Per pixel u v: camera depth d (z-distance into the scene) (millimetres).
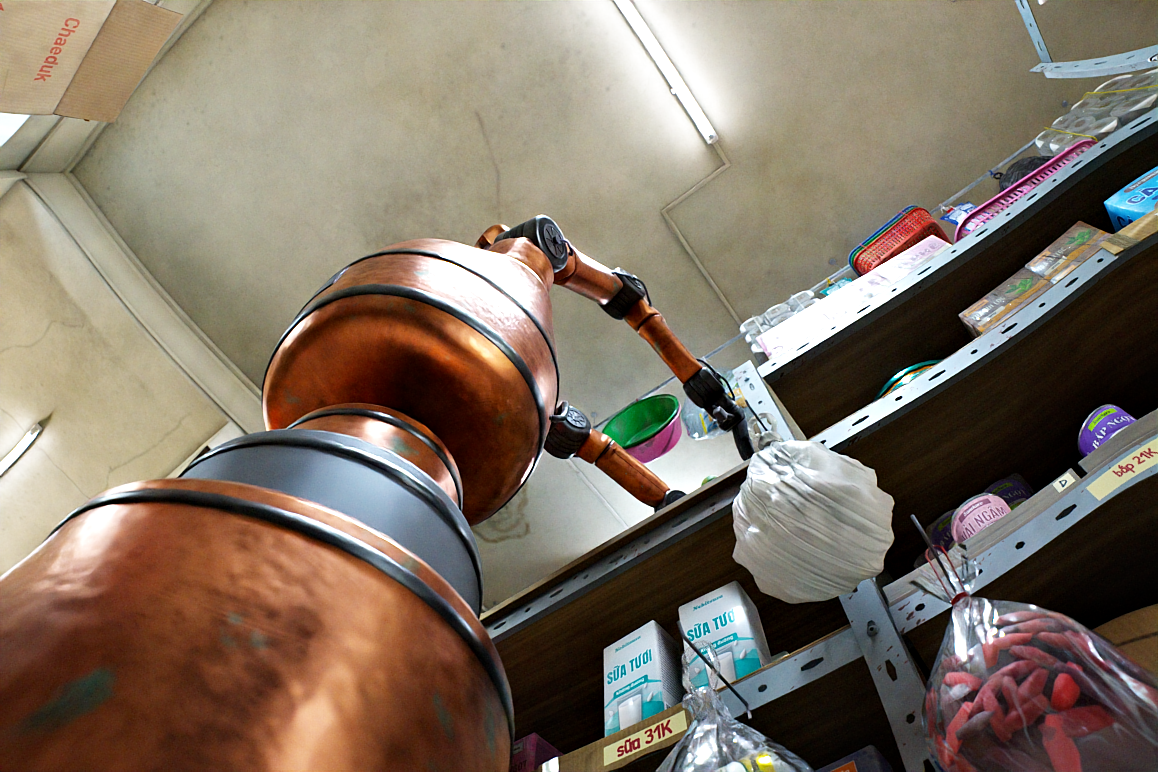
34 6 942
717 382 1372
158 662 272
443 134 2655
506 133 2648
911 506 978
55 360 2937
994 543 619
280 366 803
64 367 2951
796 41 2481
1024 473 953
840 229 2776
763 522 654
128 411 3038
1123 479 551
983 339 859
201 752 244
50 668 256
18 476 3244
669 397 2811
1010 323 843
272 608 330
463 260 949
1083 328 854
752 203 2740
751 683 682
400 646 364
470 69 2553
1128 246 767
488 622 1090
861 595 677
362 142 2674
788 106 2582
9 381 2994
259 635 313
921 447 936
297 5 2453
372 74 2566
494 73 2557
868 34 2455
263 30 2490
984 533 640
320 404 808
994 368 883
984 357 874
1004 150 2607
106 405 3029
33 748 230
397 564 404
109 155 2686
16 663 259
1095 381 887
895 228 2433
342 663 329
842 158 2657
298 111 2626
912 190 2700
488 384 800
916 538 1003
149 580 315
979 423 918
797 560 617
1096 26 2378
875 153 2644
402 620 378
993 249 1084
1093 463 595
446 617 408
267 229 2829
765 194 2724
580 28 2485
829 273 2856
